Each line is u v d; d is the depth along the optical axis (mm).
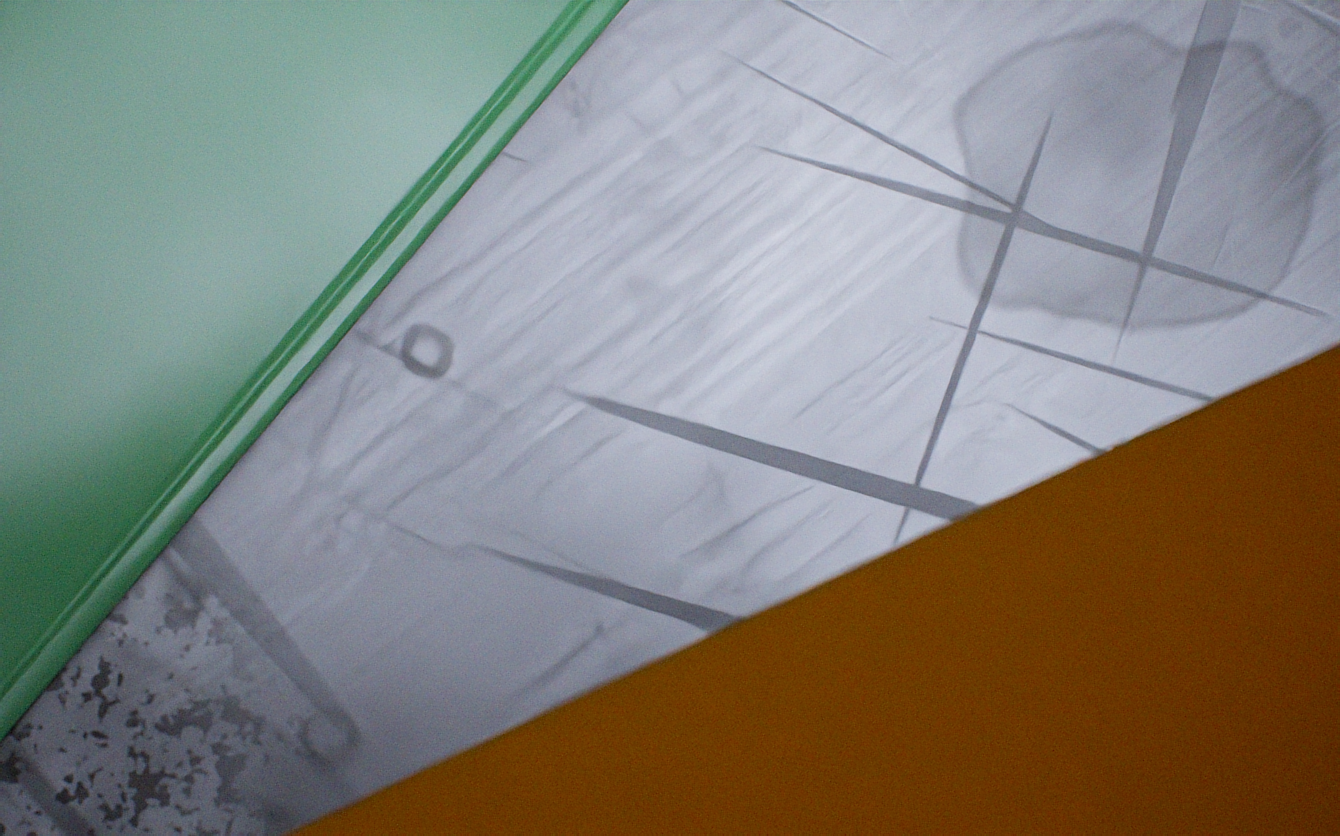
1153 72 317
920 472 312
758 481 310
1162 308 317
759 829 51
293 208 292
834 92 312
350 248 293
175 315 290
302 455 302
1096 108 316
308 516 302
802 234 311
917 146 313
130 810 299
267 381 291
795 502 310
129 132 290
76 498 288
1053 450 315
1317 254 320
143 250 290
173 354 290
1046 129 315
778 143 311
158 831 299
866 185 312
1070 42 316
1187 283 318
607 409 307
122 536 289
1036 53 315
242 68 291
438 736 304
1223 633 51
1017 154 315
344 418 303
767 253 310
